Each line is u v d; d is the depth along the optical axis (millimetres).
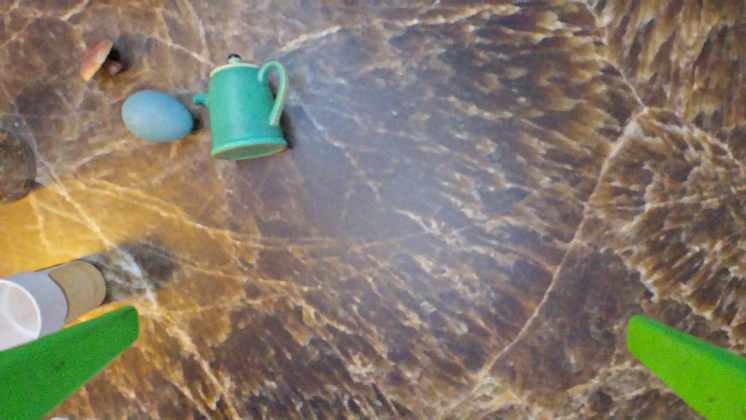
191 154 542
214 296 565
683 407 562
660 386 559
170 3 519
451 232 543
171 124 490
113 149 545
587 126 521
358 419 580
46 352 70
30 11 526
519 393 567
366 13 513
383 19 513
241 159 529
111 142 544
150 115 480
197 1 518
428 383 570
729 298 541
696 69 508
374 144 533
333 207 544
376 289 556
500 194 535
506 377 565
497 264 546
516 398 568
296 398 579
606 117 519
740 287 539
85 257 564
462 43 514
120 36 526
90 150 546
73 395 591
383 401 575
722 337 548
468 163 531
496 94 520
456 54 515
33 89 538
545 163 528
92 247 562
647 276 542
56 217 559
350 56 520
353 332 564
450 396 571
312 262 554
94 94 537
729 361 67
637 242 536
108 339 86
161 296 567
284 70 465
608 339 554
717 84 509
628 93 514
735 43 502
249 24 519
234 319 568
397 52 518
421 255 548
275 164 540
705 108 513
